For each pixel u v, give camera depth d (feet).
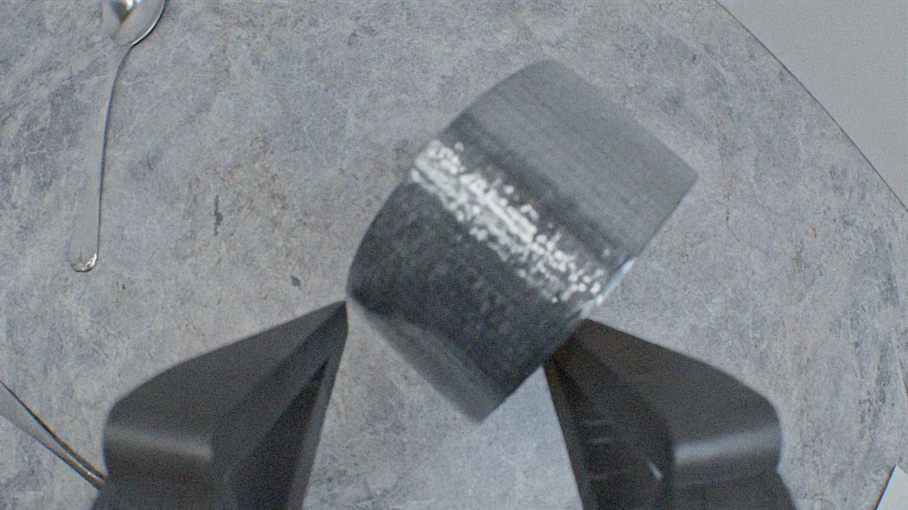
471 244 0.378
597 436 0.369
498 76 0.951
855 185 1.006
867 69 0.871
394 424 0.808
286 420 0.371
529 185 0.374
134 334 0.787
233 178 0.860
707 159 0.965
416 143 0.907
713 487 0.228
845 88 0.948
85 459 0.729
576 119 0.400
